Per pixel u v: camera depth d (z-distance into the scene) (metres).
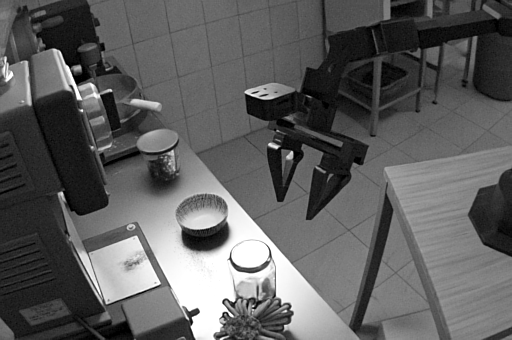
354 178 2.019
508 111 2.234
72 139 0.444
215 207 0.823
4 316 0.510
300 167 2.181
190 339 0.533
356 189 1.942
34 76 0.479
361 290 1.015
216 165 2.319
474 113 2.306
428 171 0.777
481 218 0.609
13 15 0.941
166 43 2.098
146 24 2.011
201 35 2.163
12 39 0.904
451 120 2.294
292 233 1.769
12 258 0.470
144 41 2.043
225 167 2.290
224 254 0.726
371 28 0.470
